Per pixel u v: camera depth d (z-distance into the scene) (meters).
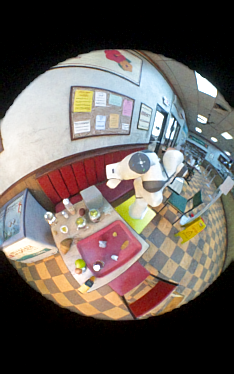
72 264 0.279
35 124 0.296
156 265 0.720
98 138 0.935
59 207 0.857
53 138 0.543
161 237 1.093
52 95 0.209
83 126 0.687
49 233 0.624
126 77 0.401
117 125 0.964
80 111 0.541
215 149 3.772
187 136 6.126
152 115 1.245
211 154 4.472
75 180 0.954
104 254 0.385
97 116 0.704
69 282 0.351
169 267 0.645
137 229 0.619
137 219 0.694
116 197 1.127
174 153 0.350
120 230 0.530
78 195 1.062
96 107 0.612
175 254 0.809
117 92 0.569
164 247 0.946
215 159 4.209
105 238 0.472
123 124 1.011
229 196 1.254
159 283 0.228
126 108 0.833
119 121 0.936
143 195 0.488
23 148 0.315
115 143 1.179
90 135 0.817
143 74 0.386
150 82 0.565
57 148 0.642
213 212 1.415
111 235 0.495
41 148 0.496
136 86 0.589
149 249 0.944
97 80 0.331
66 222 0.502
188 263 0.585
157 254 0.866
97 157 1.011
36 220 0.493
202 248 0.708
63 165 0.717
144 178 0.301
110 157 1.165
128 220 0.680
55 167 0.677
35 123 0.289
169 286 0.143
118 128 1.011
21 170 0.387
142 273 0.421
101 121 0.782
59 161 0.743
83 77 0.222
